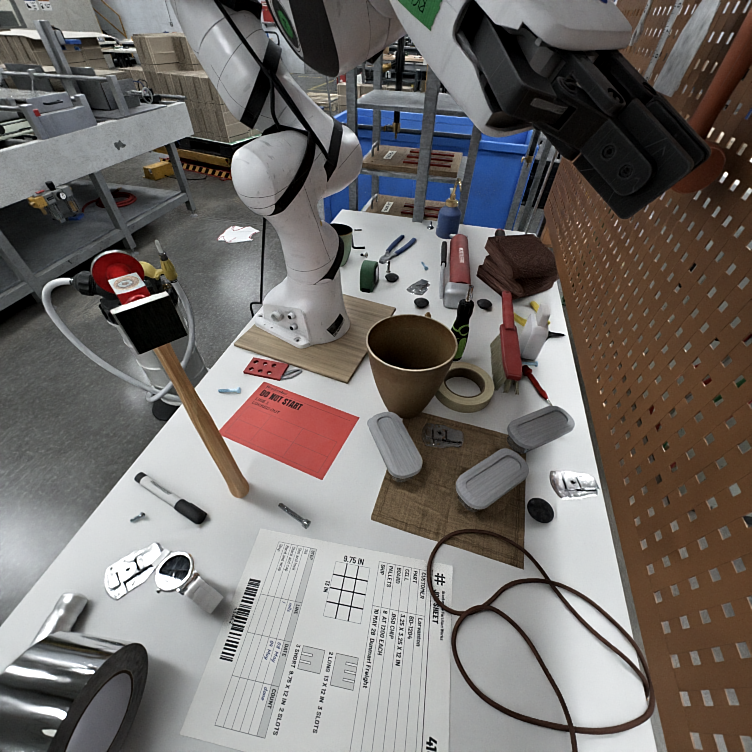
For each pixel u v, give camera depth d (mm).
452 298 876
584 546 504
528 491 560
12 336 2133
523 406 683
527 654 416
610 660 413
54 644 330
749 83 348
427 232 1220
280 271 2744
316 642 418
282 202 533
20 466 1536
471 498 501
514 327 751
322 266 671
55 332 2169
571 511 539
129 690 358
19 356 2014
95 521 510
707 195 379
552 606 451
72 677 302
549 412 615
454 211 1129
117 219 2641
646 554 365
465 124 2876
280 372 722
